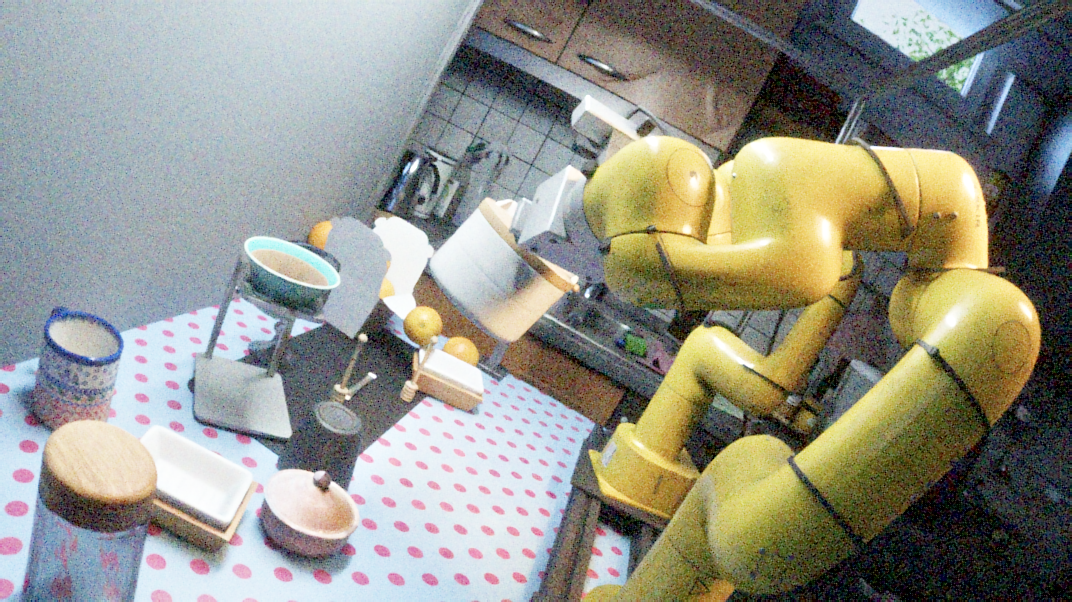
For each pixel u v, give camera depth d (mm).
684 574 485
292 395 833
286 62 785
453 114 2057
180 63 594
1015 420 1800
